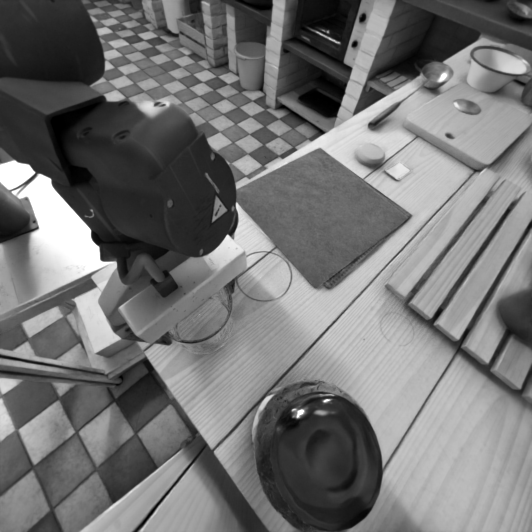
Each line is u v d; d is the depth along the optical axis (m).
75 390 1.019
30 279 0.449
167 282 0.155
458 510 0.287
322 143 0.586
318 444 0.190
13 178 0.557
